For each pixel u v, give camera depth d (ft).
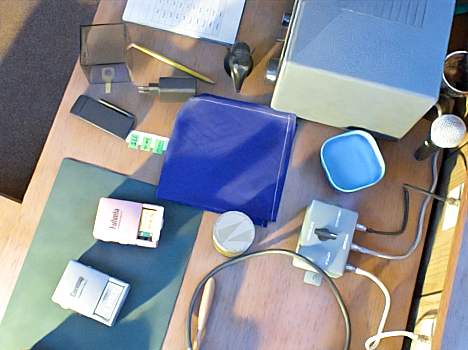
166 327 3.515
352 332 3.552
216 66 3.925
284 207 3.717
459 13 4.063
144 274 3.583
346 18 3.255
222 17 3.981
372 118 3.544
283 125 3.821
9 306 3.511
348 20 3.253
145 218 3.567
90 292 3.443
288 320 3.555
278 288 3.597
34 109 6.400
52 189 3.686
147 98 3.855
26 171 6.238
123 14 3.984
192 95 3.733
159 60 3.920
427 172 3.804
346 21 3.251
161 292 3.562
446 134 3.324
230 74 3.898
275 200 3.712
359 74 3.179
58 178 3.704
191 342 3.440
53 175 3.712
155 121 3.820
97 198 3.683
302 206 3.722
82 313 3.428
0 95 6.424
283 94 3.543
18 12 6.664
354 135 3.750
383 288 3.573
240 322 3.542
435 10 3.286
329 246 3.503
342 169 3.771
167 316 3.530
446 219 3.526
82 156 3.748
